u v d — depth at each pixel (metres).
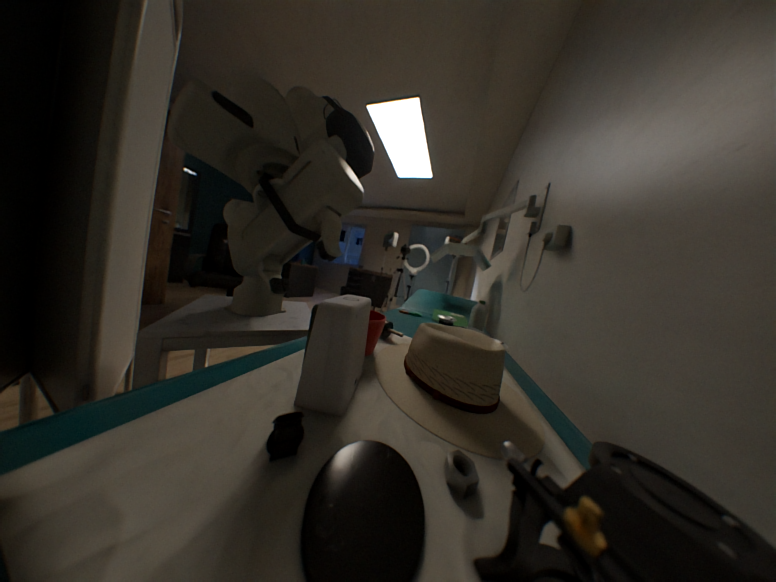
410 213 4.081
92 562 0.081
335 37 1.250
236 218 0.195
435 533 0.122
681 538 0.077
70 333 0.363
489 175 2.216
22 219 0.404
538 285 0.683
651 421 0.243
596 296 0.394
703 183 0.243
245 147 0.166
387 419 0.220
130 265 0.499
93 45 0.345
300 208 0.160
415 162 2.449
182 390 0.195
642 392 0.263
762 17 0.212
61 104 0.410
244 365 0.265
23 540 0.081
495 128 1.572
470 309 1.386
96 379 0.355
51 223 0.419
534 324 0.645
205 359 0.651
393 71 1.402
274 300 0.601
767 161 0.189
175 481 0.118
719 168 0.229
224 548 0.095
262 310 0.564
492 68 1.147
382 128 1.980
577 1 0.808
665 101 0.322
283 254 0.209
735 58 0.232
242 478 0.129
